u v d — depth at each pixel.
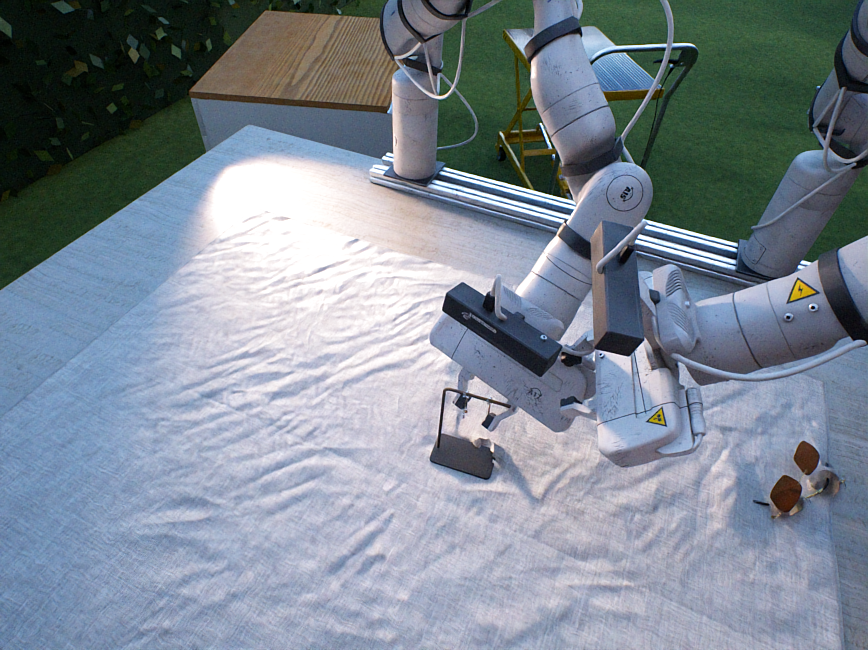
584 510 0.705
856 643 0.609
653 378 0.500
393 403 0.811
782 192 0.905
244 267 1.011
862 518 0.710
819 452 0.769
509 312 0.549
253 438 0.763
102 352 0.862
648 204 0.585
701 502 0.717
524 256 1.060
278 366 0.853
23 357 0.851
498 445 0.758
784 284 0.444
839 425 0.809
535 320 0.577
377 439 0.768
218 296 0.956
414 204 1.170
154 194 1.166
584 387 0.609
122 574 0.634
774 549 0.678
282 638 0.594
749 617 0.622
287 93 1.686
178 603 0.615
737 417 0.812
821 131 0.809
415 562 0.653
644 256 1.062
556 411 0.618
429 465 0.742
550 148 2.756
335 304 0.951
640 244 1.049
